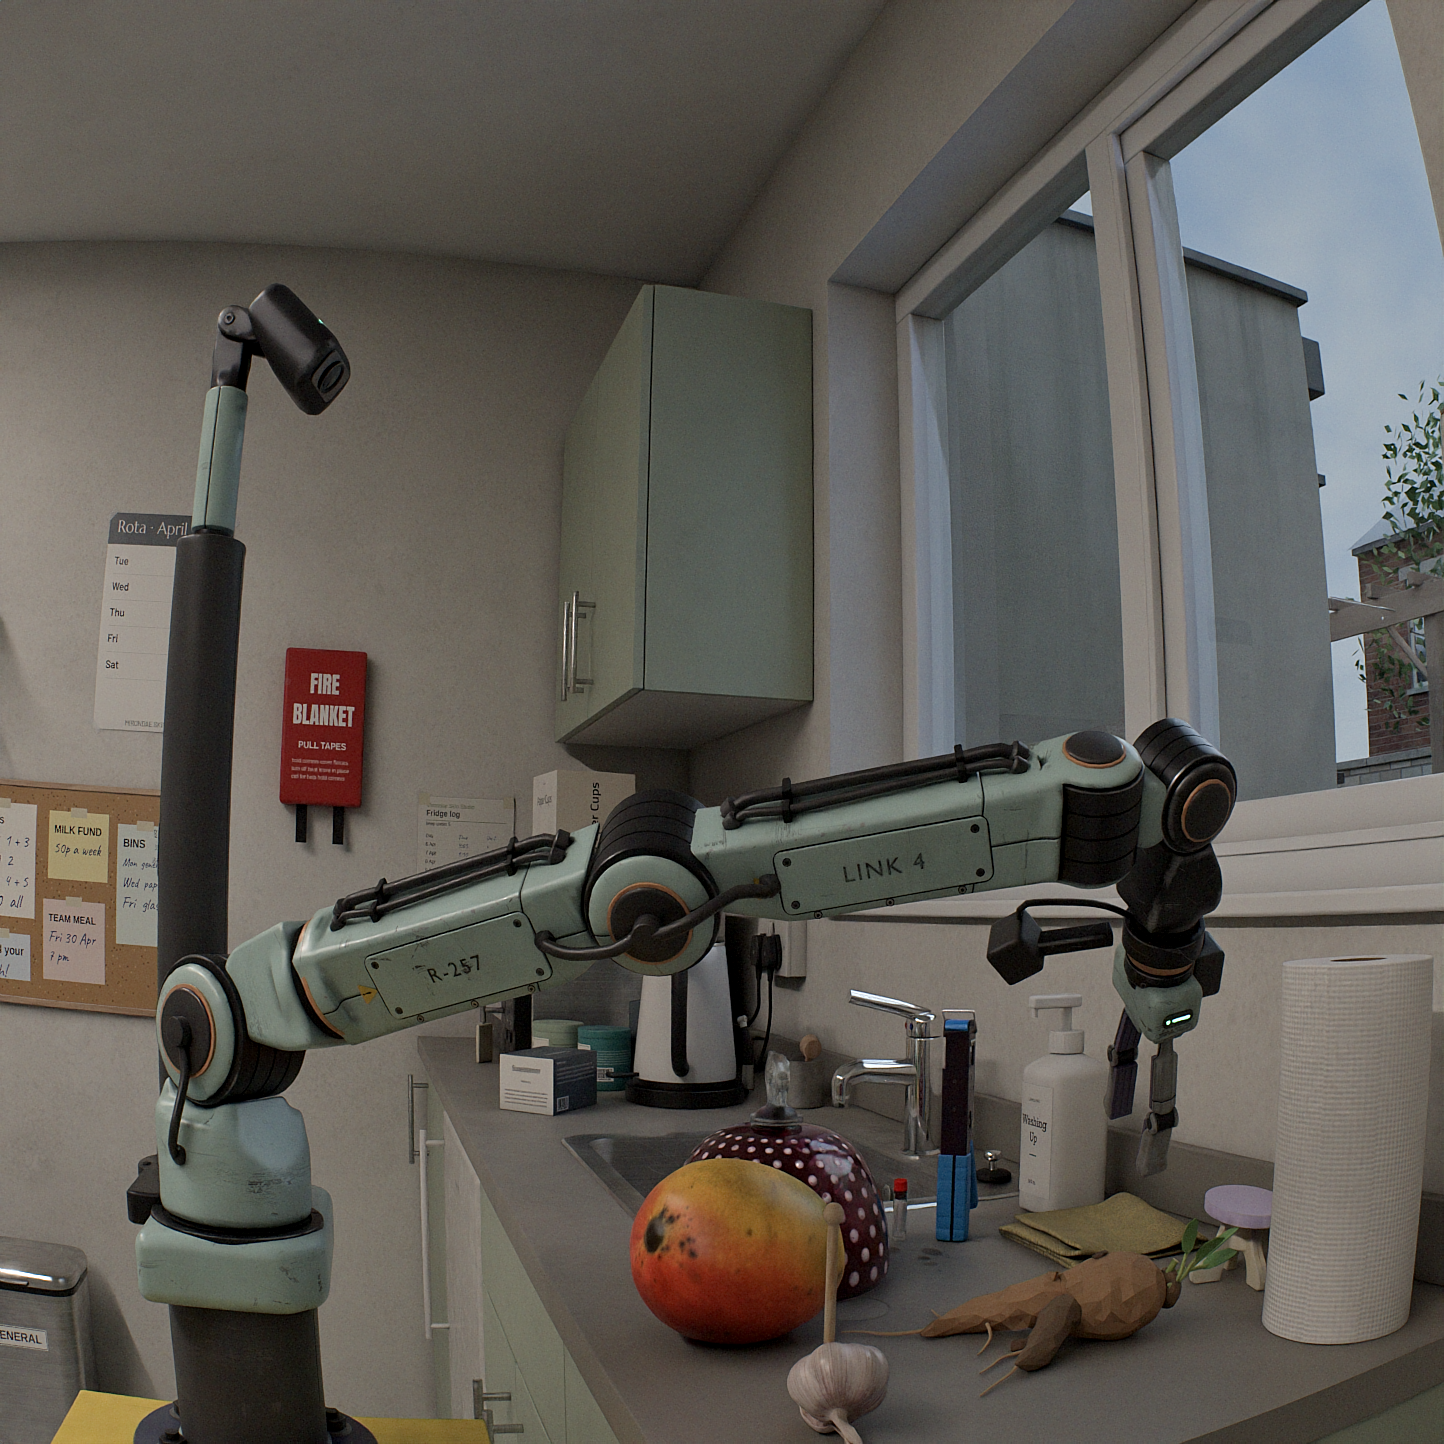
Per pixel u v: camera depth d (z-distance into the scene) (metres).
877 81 1.884
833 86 2.076
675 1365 0.730
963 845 0.576
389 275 2.676
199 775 0.769
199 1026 0.646
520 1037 2.091
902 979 1.698
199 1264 0.613
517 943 0.615
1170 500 1.384
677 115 2.198
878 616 2.043
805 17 1.898
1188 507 1.376
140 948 2.355
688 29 1.937
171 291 2.509
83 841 2.336
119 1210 2.280
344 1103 2.471
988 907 1.446
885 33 1.854
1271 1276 0.722
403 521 2.637
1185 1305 0.795
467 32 1.916
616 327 2.834
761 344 2.106
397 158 2.299
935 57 1.676
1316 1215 0.689
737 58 2.019
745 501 2.066
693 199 2.506
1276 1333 0.703
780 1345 0.771
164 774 0.771
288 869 2.487
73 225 2.370
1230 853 1.235
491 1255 1.420
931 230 1.894
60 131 2.005
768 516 2.076
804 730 2.106
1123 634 1.446
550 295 2.792
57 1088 2.267
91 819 2.347
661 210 2.551
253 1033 0.650
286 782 2.466
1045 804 0.564
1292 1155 0.716
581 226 2.613
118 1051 2.324
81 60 1.803
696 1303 0.729
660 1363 0.732
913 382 2.048
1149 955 0.616
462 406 2.702
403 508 2.639
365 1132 2.478
